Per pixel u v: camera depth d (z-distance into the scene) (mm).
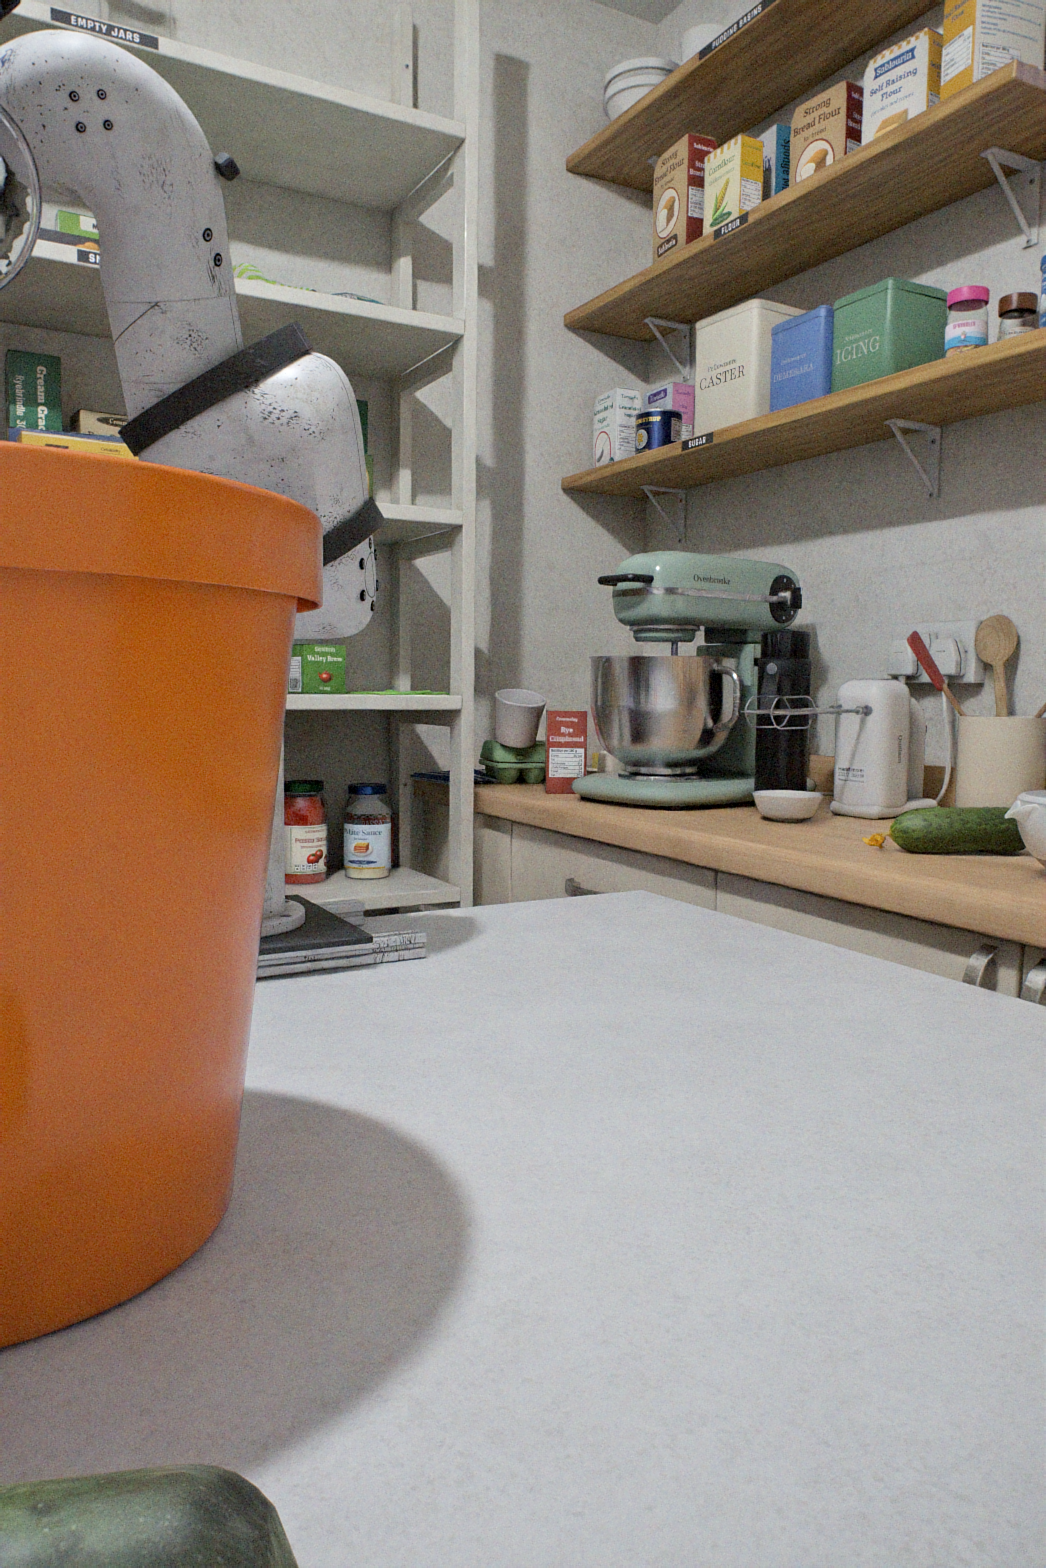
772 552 1854
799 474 1792
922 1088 585
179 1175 381
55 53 595
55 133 612
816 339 1520
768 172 1721
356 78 1822
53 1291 349
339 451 737
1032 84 1214
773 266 1742
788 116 1787
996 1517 282
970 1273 400
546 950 881
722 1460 302
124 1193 360
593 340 2081
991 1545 273
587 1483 292
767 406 1637
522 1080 590
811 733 1786
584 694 2137
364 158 1671
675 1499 287
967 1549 272
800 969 831
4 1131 330
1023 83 1209
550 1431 313
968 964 930
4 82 607
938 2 1514
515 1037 662
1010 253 1436
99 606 318
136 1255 369
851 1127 532
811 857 1098
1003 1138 521
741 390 1641
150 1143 366
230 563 341
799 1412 322
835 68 1678
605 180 2059
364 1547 270
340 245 1833
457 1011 713
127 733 331
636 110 1818
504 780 1832
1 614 302
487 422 1989
